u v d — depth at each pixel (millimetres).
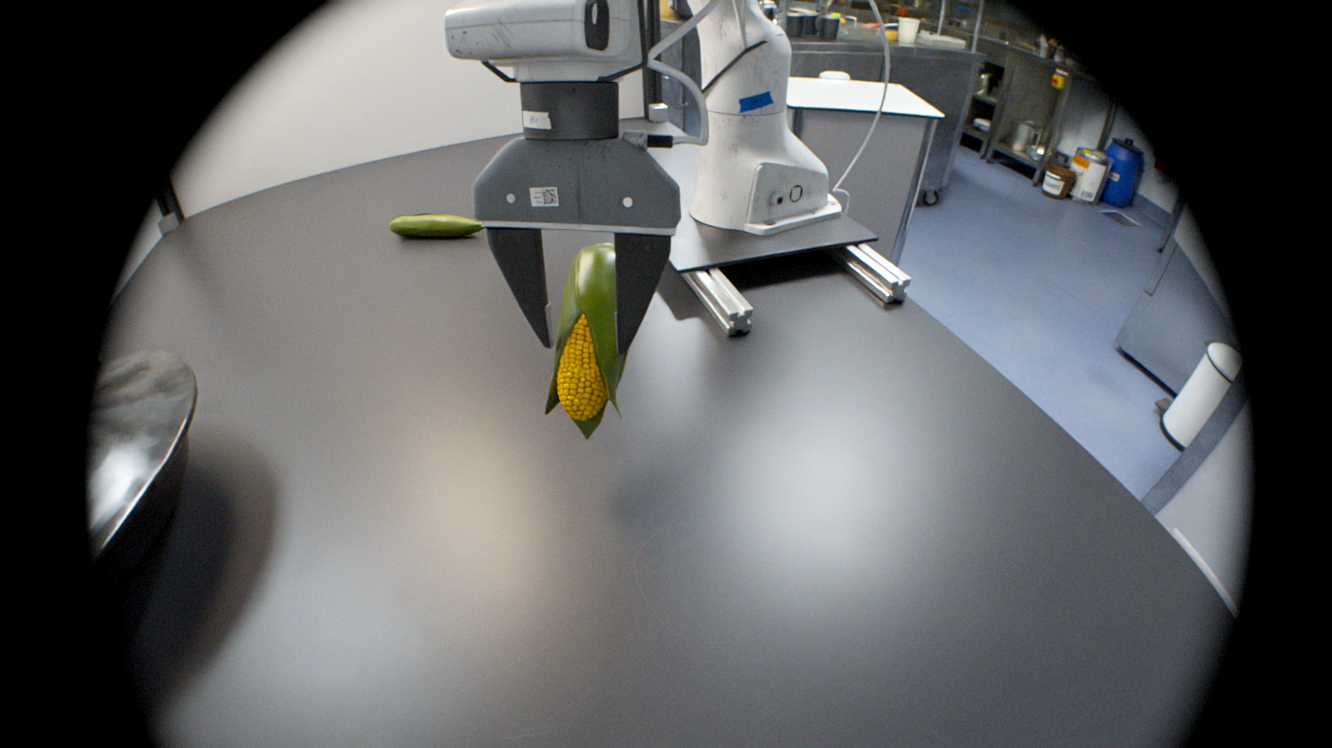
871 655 332
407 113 1080
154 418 363
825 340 568
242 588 370
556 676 327
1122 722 289
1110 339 2058
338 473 449
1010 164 3714
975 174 3479
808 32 2308
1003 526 396
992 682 315
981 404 494
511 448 465
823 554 384
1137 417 1721
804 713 309
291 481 444
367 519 414
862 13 4307
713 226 691
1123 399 1788
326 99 991
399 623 352
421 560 387
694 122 3057
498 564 384
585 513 414
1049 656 324
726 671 327
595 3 199
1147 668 311
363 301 657
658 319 603
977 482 427
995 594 357
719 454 455
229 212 985
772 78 560
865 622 347
